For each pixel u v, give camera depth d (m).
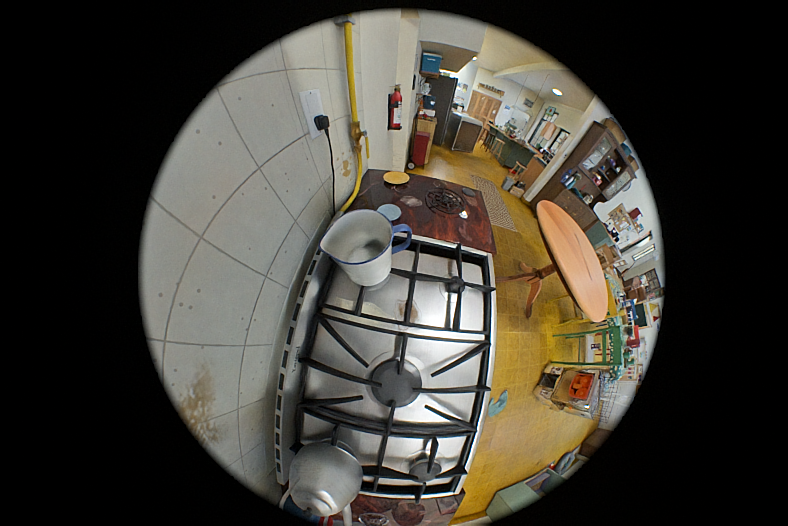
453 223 0.497
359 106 0.313
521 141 2.044
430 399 0.285
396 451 0.213
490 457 0.615
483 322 0.375
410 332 0.355
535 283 1.101
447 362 0.327
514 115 3.877
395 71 0.388
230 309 0.135
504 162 2.824
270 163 0.152
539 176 1.665
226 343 0.119
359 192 0.534
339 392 0.275
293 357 0.245
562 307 1.347
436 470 0.166
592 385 0.369
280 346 0.266
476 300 0.401
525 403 0.865
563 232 0.634
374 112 0.440
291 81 0.080
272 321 0.239
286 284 0.282
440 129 2.467
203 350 0.075
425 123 1.601
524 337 1.177
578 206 1.332
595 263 0.585
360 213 0.272
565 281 0.539
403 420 0.257
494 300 0.389
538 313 1.296
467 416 0.261
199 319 0.077
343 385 0.285
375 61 0.215
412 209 0.508
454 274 0.426
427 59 0.659
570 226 0.704
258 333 0.196
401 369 0.274
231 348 0.127
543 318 1.271
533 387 0.935
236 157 0.088
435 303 0.390
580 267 0.524
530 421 0.754
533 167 1.771
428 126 1.641
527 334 1.190
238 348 0.142
